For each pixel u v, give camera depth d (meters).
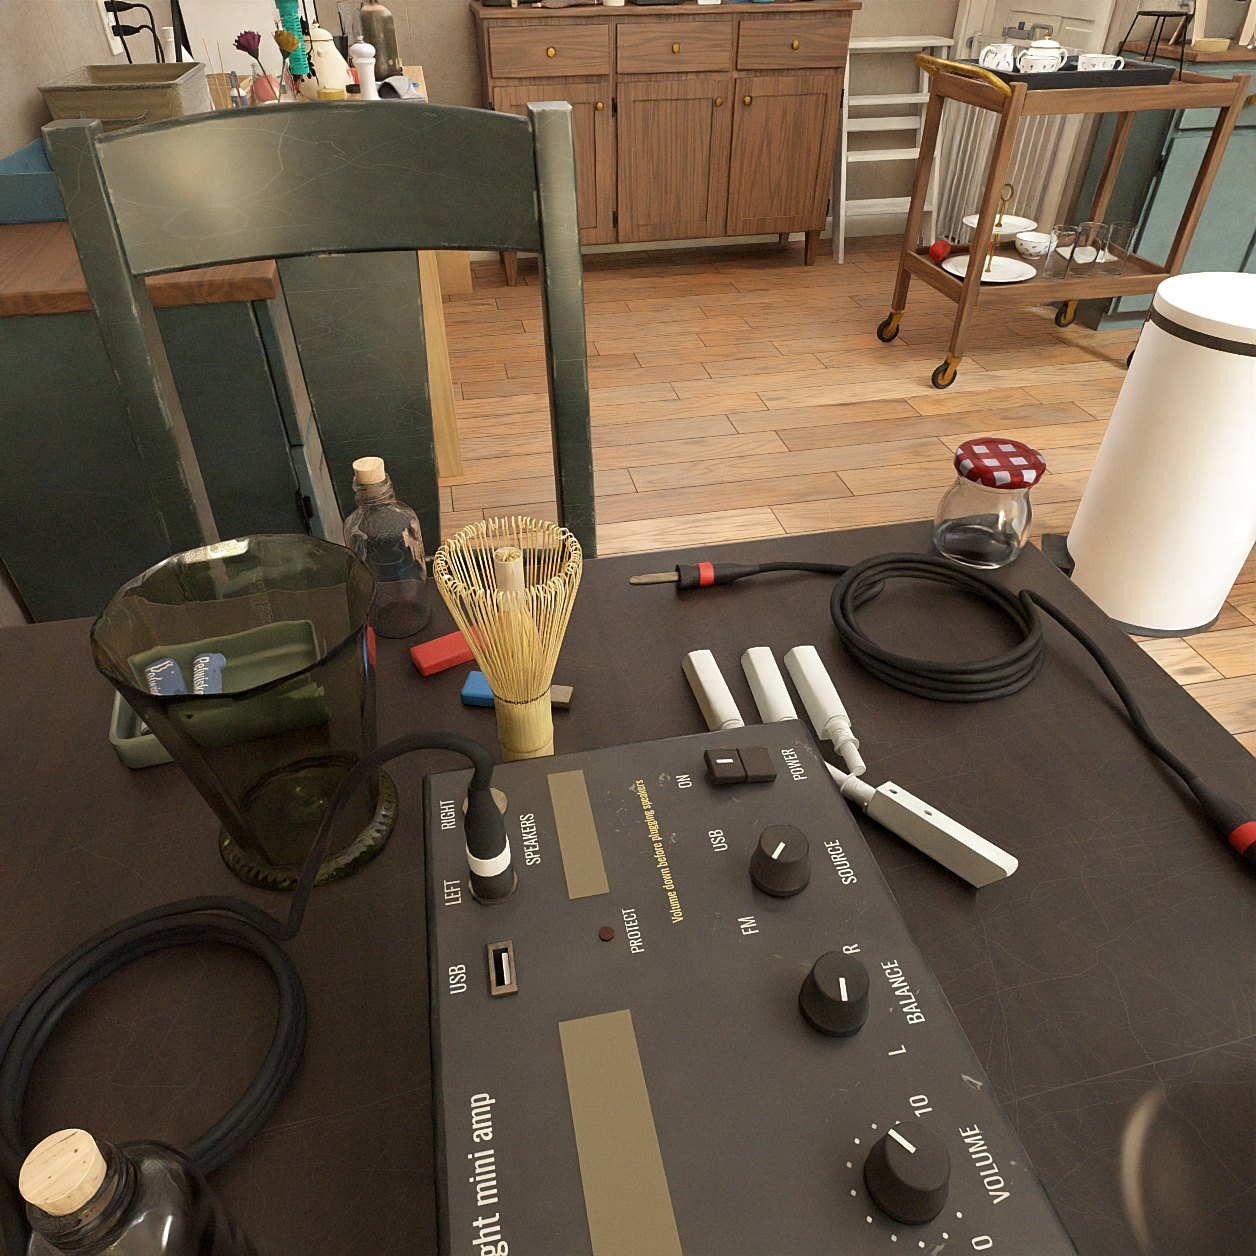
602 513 2.092
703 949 0.289
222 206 0.685
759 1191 0.234
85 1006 0.330
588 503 0.822
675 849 0.320
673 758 0.355
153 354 0.698
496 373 2.753
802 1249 0.223
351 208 0.711
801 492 2.164
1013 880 0.371
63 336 0.931
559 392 0.768
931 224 3.641
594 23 2.928
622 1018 0.270
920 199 2.659
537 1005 0.274
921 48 3.519
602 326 3.072
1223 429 1.464
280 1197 0.280
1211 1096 0.302
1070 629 0.481
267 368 0.997
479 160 0.696
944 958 0.343
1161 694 0.460
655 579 0.527
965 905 0.362
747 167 3.283
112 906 0.364
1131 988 0.333
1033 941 0.349
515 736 0.404
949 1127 0.246
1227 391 1.432
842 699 0.458
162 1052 0.316
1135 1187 0.280
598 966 0.285
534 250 0.723
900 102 3.440
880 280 3.450
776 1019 0.270
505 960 0.286
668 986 0.279
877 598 0.527
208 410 1.007
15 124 1.282
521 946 0.290
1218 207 2.751
